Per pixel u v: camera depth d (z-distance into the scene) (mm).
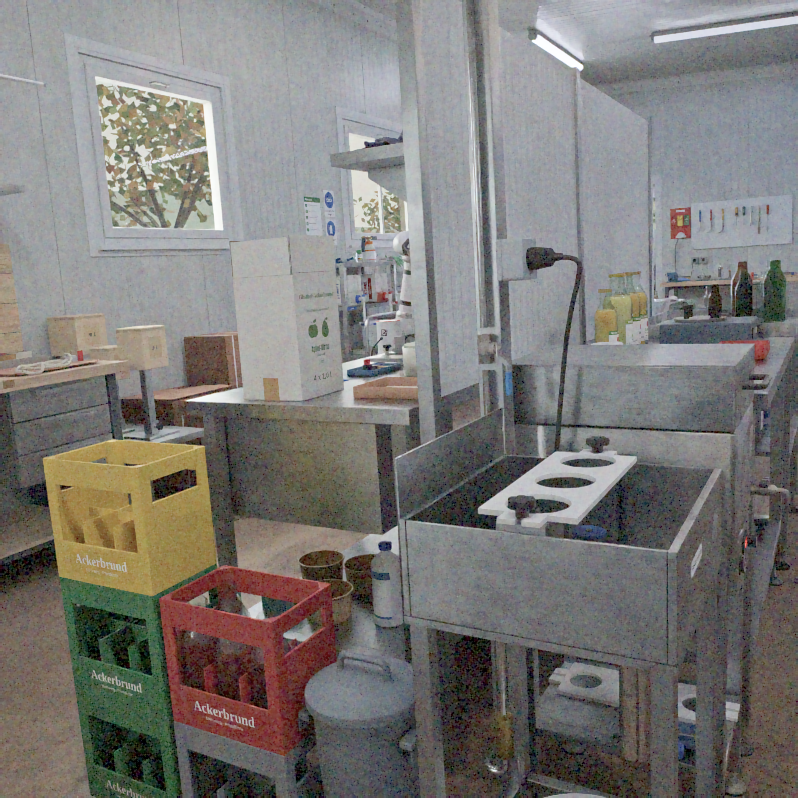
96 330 3893
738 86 8774
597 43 7525
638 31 7130
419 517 1148
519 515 1023
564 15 6604
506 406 1466
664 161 9298
